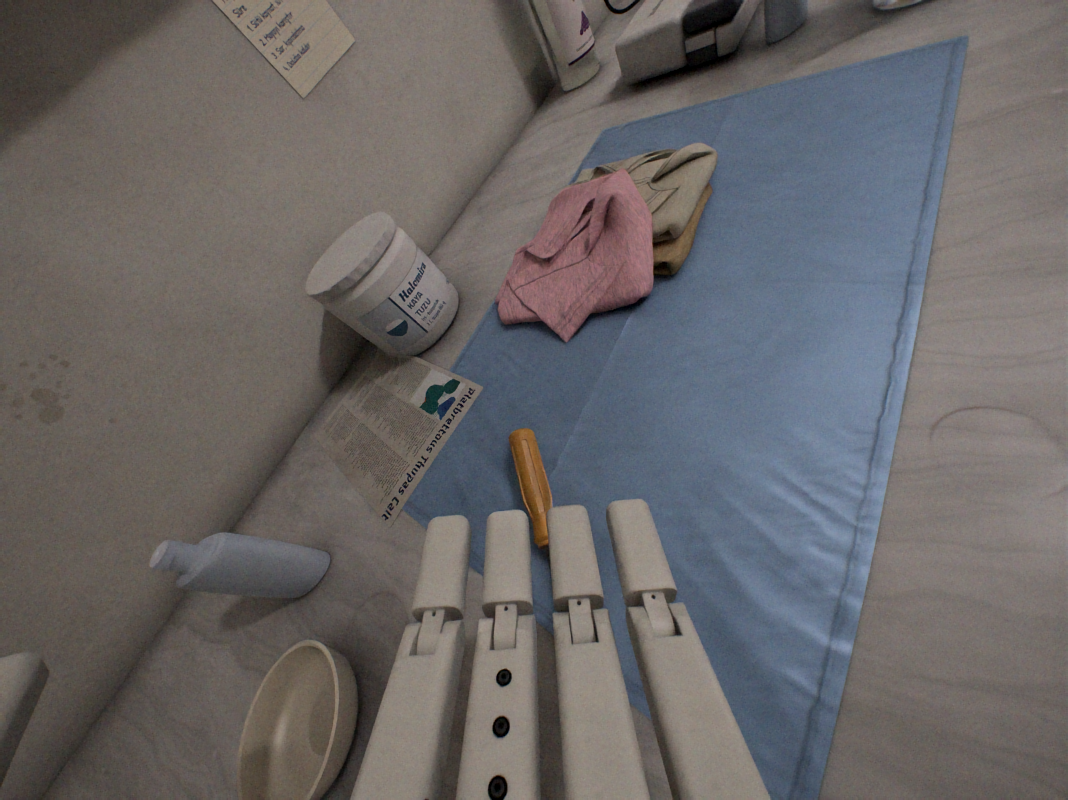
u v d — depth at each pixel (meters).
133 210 0.326
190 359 0.377
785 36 0.398
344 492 0.365
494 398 0.328
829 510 0.176
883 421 0.183
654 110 0.455
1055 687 0.122
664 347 0.269
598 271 0.316
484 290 0.431
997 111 0.237
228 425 0.413
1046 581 0.134
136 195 0.325
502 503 0.268
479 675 0.082
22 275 0.288
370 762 0.069
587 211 0.359
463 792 0.064
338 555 0.324
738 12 0.409
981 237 0.204
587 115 0.542
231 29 0.348
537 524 0.228
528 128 0.631
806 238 0.258
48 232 0.293
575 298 0.319
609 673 0.079
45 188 0.287
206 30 0.336
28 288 0.291
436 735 0.073
